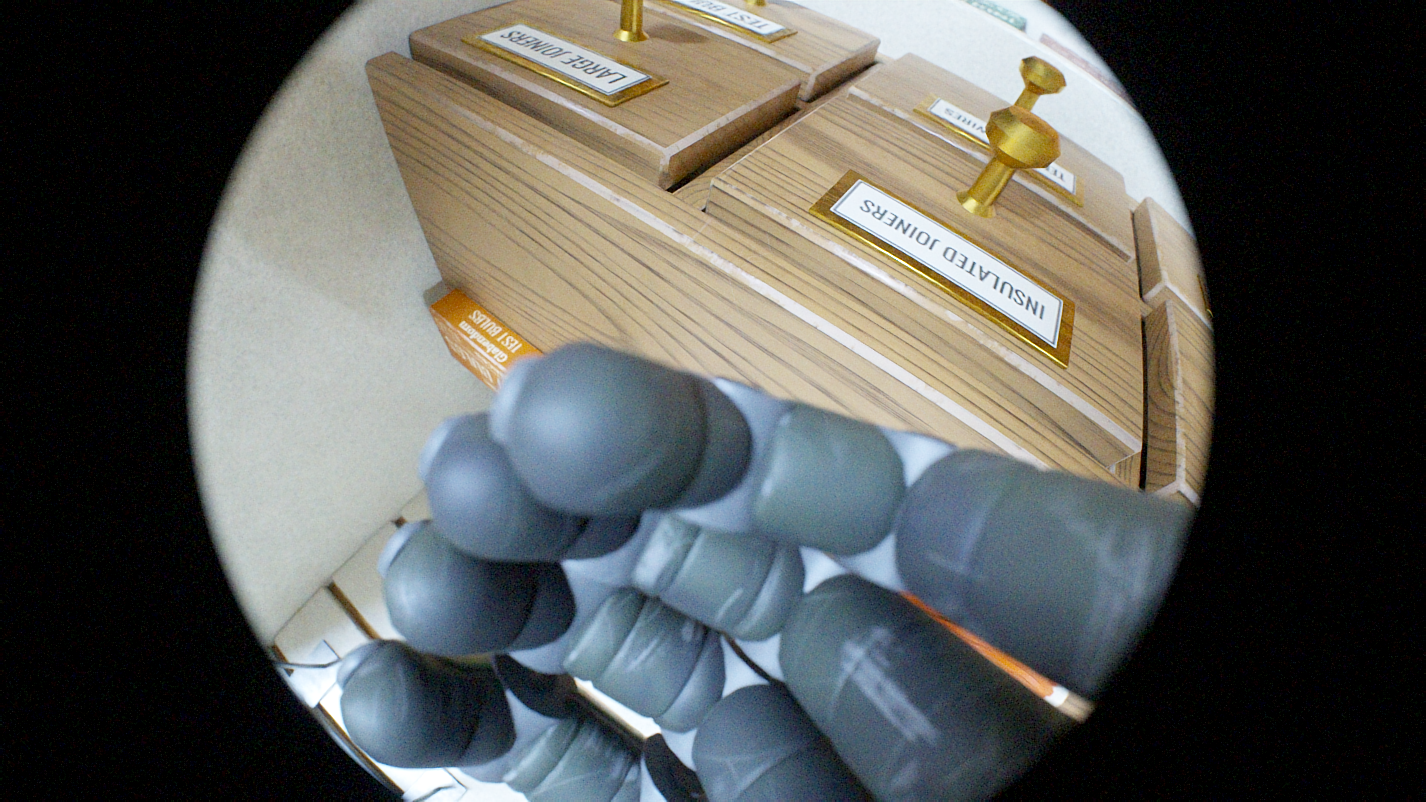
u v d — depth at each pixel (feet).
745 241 0.414
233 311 0.550
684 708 0.173
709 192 0.446
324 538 0.982
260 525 0.782
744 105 0.522
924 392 0.357
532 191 0.490
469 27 0.554
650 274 0.465
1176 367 0.412
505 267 0.663
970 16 0.727
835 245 0.403
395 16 0.511
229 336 0.562
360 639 1.009
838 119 0.543
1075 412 0.356
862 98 0.611
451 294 0.834
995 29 0.717
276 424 0.718
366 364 0.837
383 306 0.799
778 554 0.166
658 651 0.177
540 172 0.458
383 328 0.827
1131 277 0.480
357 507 1.035
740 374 0.489
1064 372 0.364
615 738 0.179
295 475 0.814
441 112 0.489
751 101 0.531
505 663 0.176
